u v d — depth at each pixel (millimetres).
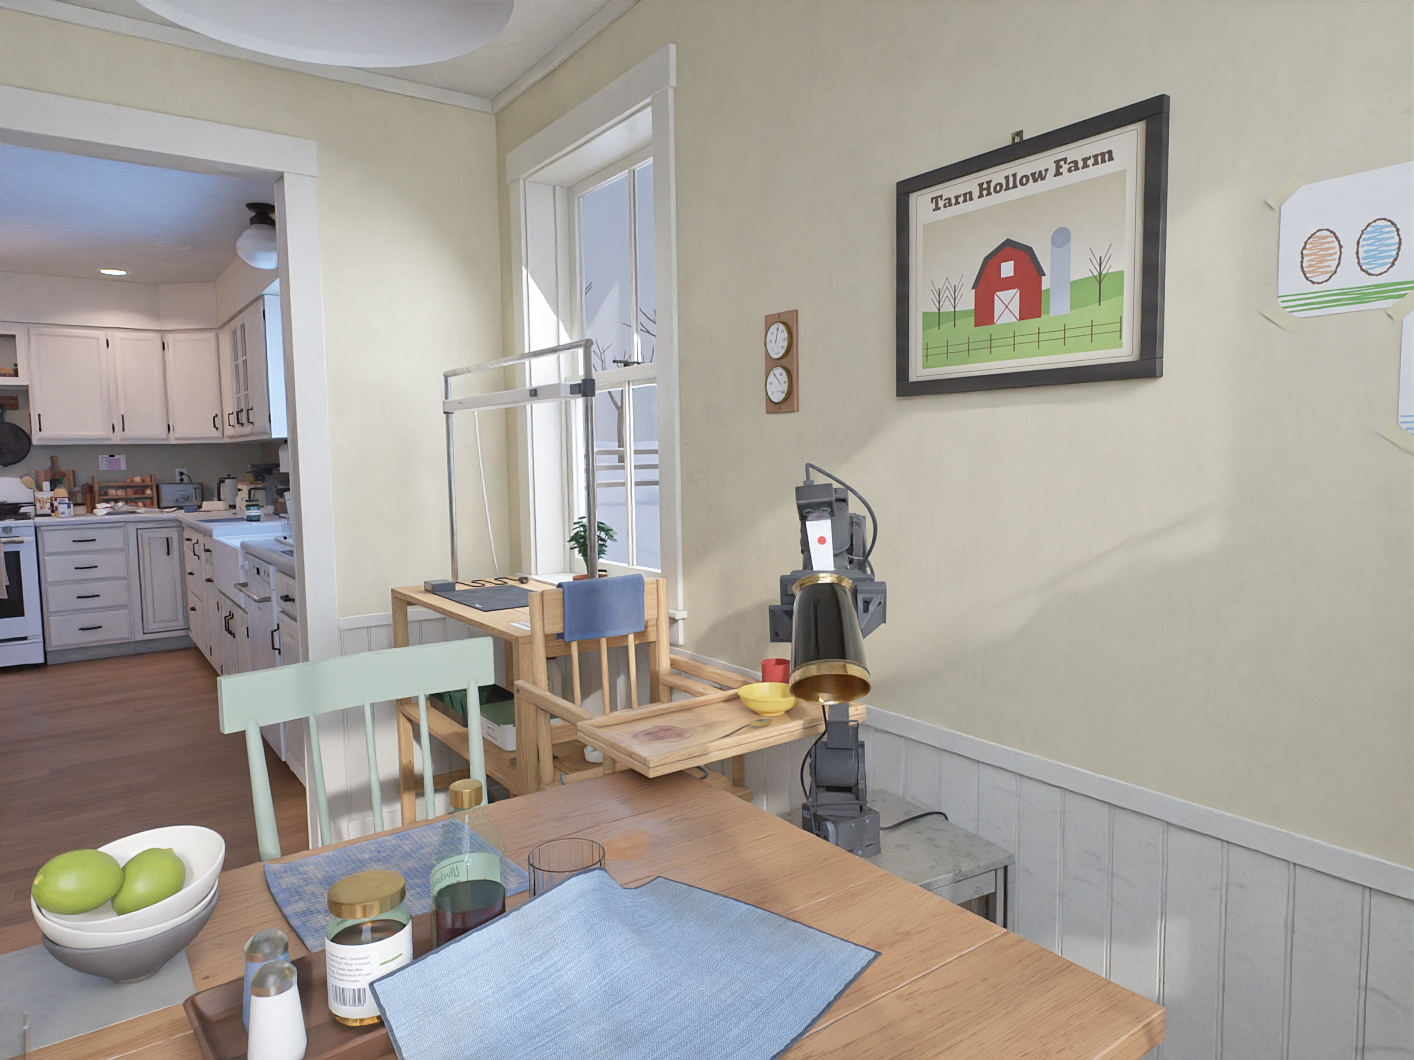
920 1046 779
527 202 2861
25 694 4917
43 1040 803
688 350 2186
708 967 899
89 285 5808
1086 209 1326
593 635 1920
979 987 862
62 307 5732
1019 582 1469
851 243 1727
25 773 3670
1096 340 1325
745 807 1306
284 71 2631
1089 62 1319
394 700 2925
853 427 1752
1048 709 1439
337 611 2805
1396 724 1062
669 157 2173
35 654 5480
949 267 1532
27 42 2284
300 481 2707
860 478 1745
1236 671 1204
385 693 1544
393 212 2835
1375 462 1063
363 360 2807
